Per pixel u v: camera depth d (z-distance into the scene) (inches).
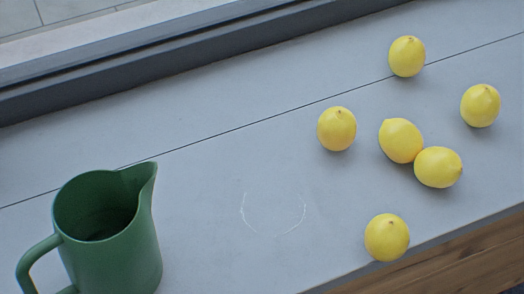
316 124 46.16
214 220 41.79
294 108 46.96
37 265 39.95
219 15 48.67
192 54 47.83
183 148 44.91
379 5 52.00
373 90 47.95
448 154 41.48
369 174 43.84
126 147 44.92
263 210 42.23
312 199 42.72
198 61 48.55
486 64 49.48
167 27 47.93
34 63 45.86
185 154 44.64
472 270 49.70
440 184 41.71
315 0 49.66
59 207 35.60
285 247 40.76
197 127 45.93
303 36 50.97
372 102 47.32
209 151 44.79
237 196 42.80
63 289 37.11
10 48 50.04
